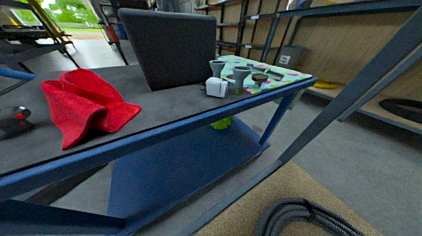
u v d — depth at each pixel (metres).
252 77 0.296
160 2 0.279
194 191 0.488
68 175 0.150
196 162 0.594
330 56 1.454
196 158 0.613
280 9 1.751
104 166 0.738
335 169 0.745
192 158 0.612
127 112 0.204
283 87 0.330
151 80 0.266
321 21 1.426
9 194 0.129
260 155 0.818
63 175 0.147
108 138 0.162
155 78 0.268
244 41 2.508
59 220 0.229
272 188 0.450
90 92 0.179
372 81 0.259
